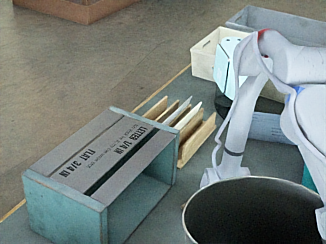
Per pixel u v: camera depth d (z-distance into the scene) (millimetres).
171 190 1208
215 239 875
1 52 3687
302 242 824
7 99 3069
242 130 943
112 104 3083
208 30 4331
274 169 1307
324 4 5202
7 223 1079
